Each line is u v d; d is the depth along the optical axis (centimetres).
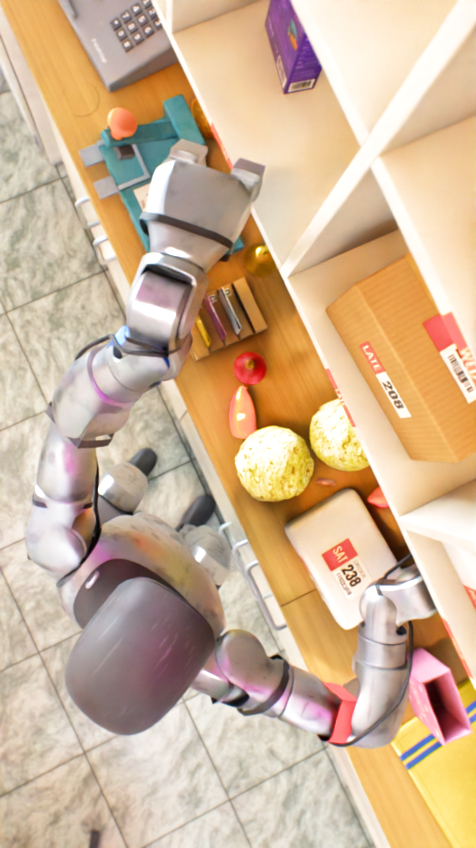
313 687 70.4
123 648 49.3
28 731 172.3
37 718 172.8
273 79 63.4
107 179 91.4
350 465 85.6
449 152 36.2
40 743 172.4
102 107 95.2
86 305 182.5
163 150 92.5
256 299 95.3
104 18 92.8
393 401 57.8
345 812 179.2
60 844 171.0
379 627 69.8
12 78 140.9
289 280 62.0
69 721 173.6
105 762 173.8
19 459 177.5
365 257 63.0
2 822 170.0
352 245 60.8
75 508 65.6
